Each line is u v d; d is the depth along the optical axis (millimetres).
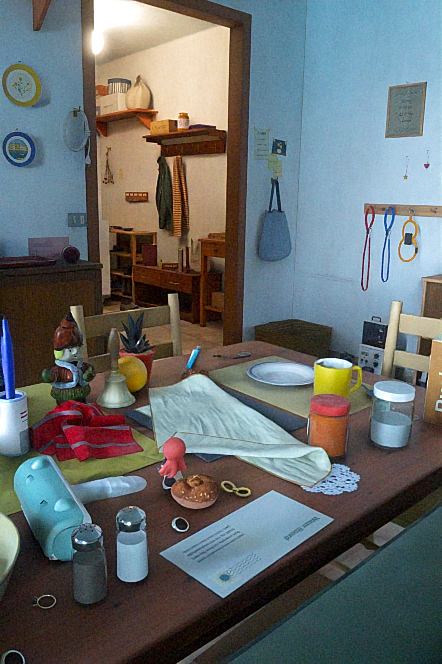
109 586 611
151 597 596
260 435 1001
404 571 574
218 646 1140
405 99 3398
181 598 595
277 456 920
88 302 2641
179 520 729
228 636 1168
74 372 1086
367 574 575
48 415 991
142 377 1200
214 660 1104
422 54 3274
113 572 634
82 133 2923
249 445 960
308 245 4160
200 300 5103
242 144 3683
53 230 2923
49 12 2676
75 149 2876
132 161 6263
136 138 6140
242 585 619
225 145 5088
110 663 507
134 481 774
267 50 3677
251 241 3926
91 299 2649
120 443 962
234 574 633
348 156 3779
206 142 5252
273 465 900
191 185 5544
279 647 476
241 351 1578
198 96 5271
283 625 515
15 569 633
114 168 6567
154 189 6024
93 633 542
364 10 3513
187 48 5287
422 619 505
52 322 2536
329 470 881
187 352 3567
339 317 4043
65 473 858
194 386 1238
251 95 3661
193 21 4839
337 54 3717
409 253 3546
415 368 1665
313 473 873
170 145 5670
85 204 3018
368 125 3626
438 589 545
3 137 2655
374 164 3638
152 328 5056
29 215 2820
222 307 4999
